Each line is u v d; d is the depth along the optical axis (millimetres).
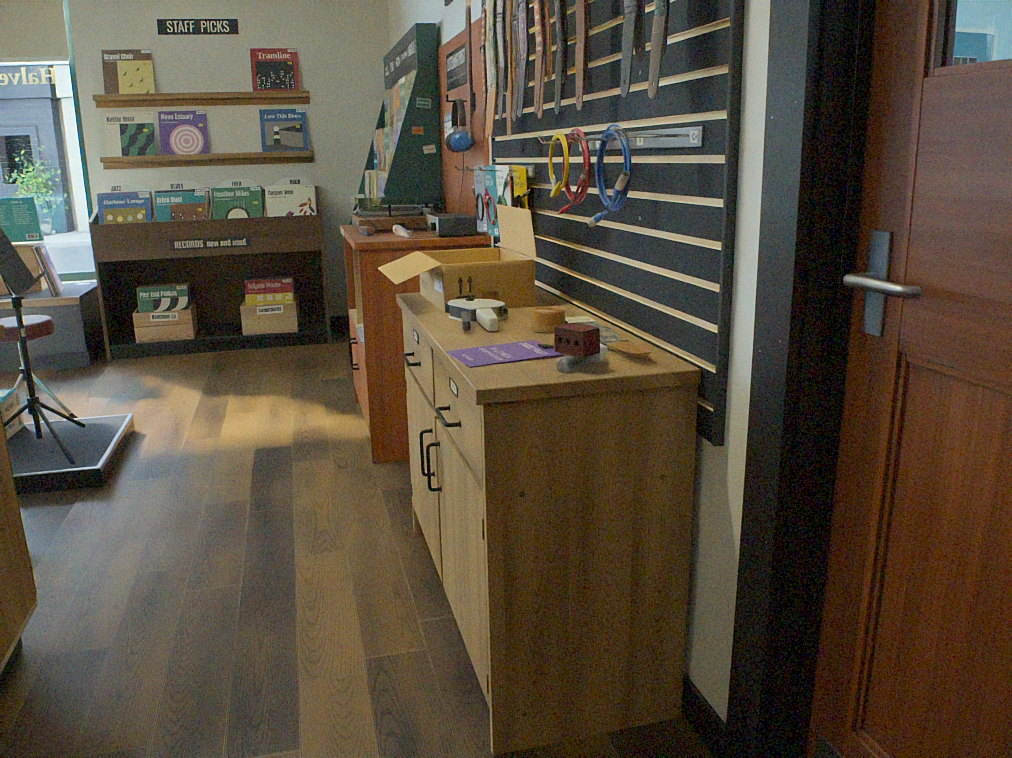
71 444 3349
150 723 1767
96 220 5011
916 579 1172
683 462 1603
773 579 1365
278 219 5171
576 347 1538
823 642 1390
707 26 1444
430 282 2300
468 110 2828
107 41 5154
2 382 4666
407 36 4063
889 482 1206
